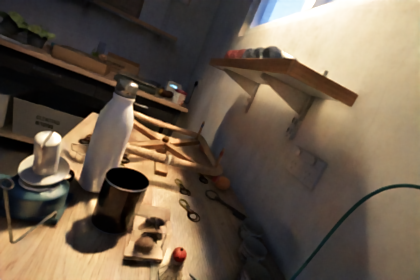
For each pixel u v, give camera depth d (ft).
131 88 1.431
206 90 5.455
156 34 7.259
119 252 1.212
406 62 1.344
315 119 1.871
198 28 7.494
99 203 1.283
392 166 1.235
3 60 4.682
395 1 1.541
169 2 7.049
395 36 1.460
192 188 2.229
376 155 1.331
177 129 3.166
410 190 1.127
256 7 4.362
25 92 6.103
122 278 1.085
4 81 6.279
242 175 2.654
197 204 1.963
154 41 7.312
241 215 2.081
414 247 1.044
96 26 6.805
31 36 5.032
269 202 2.066
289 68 1.331
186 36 7.489
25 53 4.613
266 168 2.271
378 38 1.570
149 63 7.494
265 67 1.591
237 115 3.329
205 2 7.288
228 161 3.114
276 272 1.575
